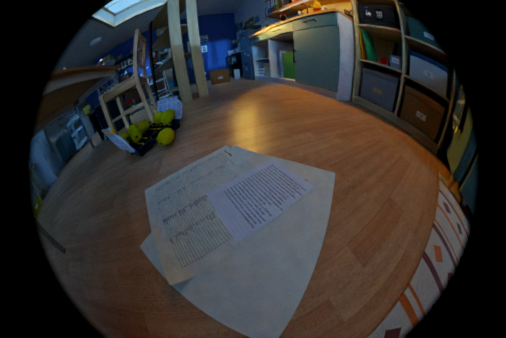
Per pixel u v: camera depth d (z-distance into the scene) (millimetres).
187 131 634
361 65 745
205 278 181
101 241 196
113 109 934
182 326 103
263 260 206
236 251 221
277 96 1018
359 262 167
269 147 456
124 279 143
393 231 185
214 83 2351
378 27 314
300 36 881
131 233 237
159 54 2424
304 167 371
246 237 241
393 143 448
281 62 1519
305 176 346
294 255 206
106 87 2094
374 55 618
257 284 174
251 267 198
